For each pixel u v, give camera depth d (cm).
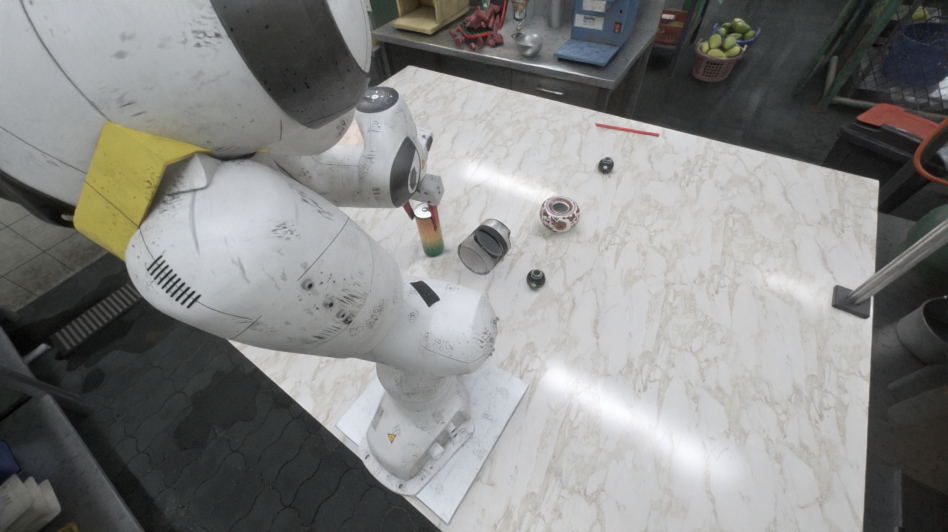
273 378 78.7
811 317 77.7
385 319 30.1
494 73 223.2
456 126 135.0
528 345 78.8
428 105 146.2
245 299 17.9
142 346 184.6
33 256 202.3
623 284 86.5
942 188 208.1
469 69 231.4
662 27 293.1
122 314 198.3
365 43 18.2
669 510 59.1
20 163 16.2
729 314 79.6
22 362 161.2
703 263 88.4
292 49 15.0
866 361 71.1
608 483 62.0
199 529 133.7
